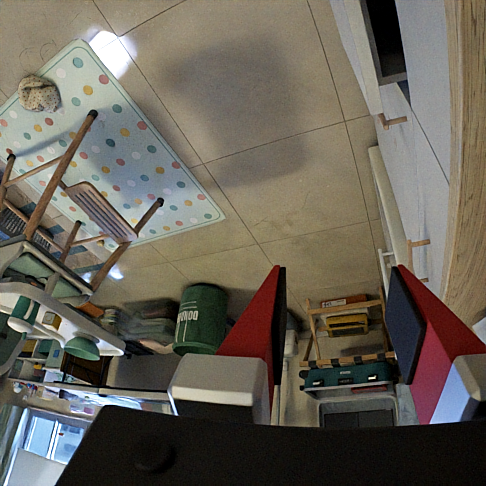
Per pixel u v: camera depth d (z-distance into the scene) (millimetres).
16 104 1125
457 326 69
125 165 1384
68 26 894
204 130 1227
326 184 1410
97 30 912
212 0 844
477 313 463
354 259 1848
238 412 54
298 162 1325
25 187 1526
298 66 1001
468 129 216
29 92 1046
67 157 1070
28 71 1015
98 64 1008
